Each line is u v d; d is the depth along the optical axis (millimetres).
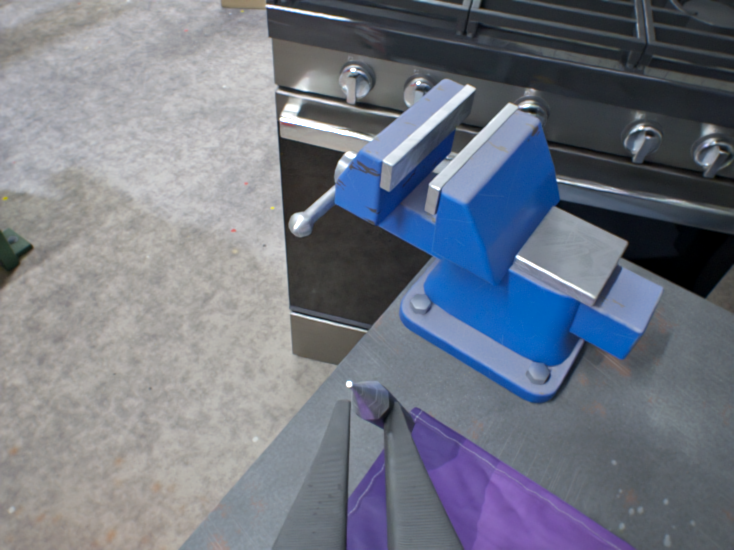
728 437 476
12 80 2154
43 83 2156
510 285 460
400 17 802
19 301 1552
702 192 855
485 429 466
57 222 1736
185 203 1821
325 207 512
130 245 1700
